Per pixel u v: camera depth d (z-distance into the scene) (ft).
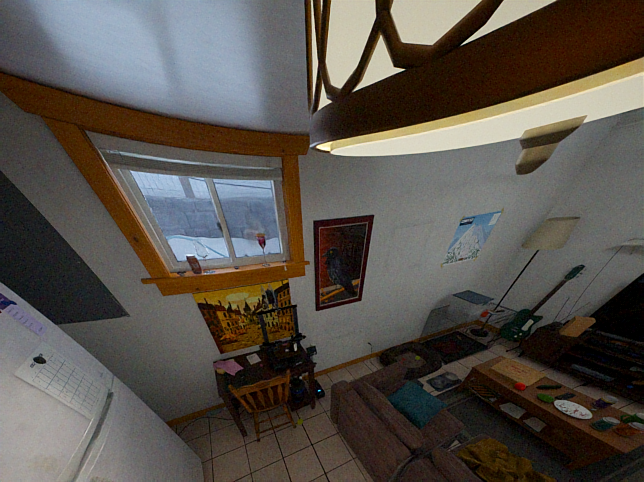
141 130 3.810
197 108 3.004
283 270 5.964
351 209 5.842
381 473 5.487
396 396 6.577
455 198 7.094
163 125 3.855
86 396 3.179
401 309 9.321
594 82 0.228
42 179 3.832
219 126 4.124
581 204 8.918
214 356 6.792
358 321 8.621
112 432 3.398
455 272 9.333
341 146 0.421
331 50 0.338
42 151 3.711
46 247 4.203
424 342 11.485
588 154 8.505
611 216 8.514
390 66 0.272
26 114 3.550
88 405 3.151
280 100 2.372
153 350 5.922
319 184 5.200
